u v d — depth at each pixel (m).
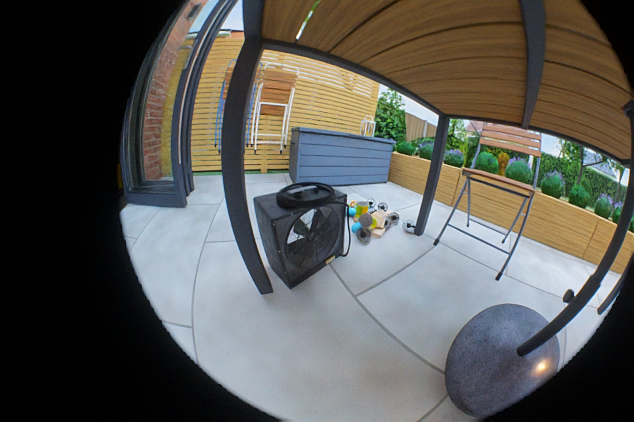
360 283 0.467
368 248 0.685
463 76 0.298
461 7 0.096
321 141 1.254
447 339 0.240
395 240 0.786
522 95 0.251
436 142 0.753
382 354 0.204
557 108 0.192
